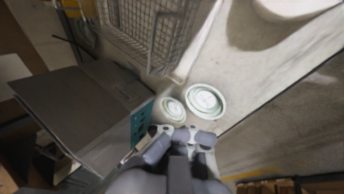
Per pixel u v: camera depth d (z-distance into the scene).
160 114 0.427
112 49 0.380
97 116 0.254
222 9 0.172
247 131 1.322
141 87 0.352
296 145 1.107
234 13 0.167
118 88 0.322
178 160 0.075
